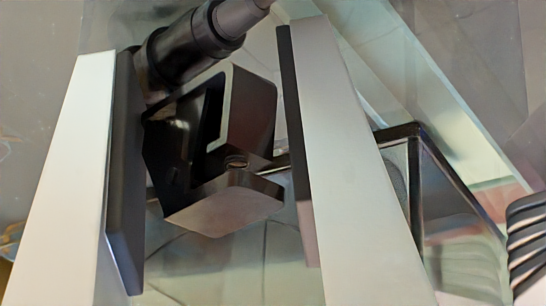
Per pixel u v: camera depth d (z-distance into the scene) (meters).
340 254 0.106
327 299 0.102
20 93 0.560
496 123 0.527
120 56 0.139
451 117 0.597
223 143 0.120
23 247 0.114
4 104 0.551
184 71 0.141
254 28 0.504
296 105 0.127
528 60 0.521
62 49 0.524
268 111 0.126
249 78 0.125
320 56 0.132
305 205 0.116
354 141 0.119
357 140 0.119
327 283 0.104
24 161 0.625
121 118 0.130
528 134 0.574
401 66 0.554
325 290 0.103
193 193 0.121
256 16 0.131
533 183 0.581
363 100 0.519
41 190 0.120
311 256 0.122
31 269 0.111
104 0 0.488
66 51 0.525
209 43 0.135
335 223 0.110
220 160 0.130
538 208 0.186
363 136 0.119
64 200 0.118
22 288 0.109
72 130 0.128
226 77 0.124
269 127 0.125
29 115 0.567
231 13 0.132
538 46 0.511
